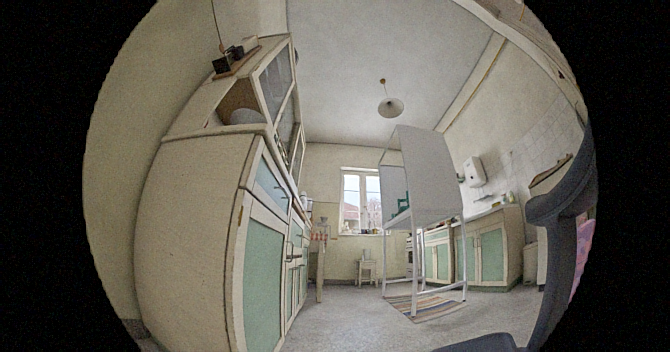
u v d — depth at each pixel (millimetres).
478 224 1256
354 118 2908
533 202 238
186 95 431
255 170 366
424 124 2859
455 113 2187
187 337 129
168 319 130
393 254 2750
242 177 329
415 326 738
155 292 152
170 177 301
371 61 1819
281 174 596
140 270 156
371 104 2571
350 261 2658
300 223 1062
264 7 683
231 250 263
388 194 2221
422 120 2769
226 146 355
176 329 125
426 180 1357
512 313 319
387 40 1480
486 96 1394
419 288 1824
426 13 964
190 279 212
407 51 1578
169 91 315
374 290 2022
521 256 752
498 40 710
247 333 240
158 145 338
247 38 550
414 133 1586
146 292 132
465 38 1073
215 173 322
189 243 246
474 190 1825
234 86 558
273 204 516
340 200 3254
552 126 425
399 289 1944
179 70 319
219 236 266
